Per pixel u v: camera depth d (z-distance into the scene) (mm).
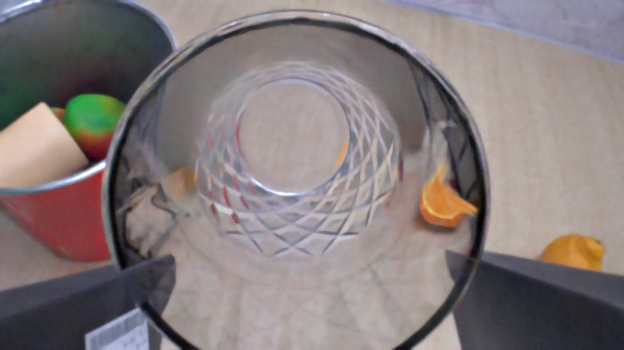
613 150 640
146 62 469
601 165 620
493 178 587
